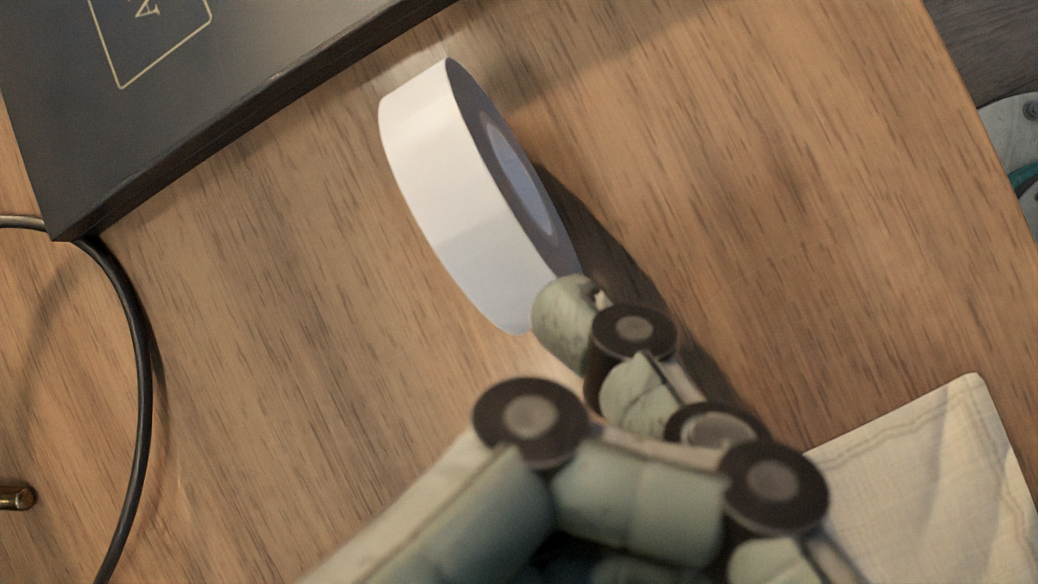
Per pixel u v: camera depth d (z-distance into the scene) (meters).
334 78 0.224
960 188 0.184
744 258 0.200
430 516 0.069
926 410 0.190
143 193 0.236
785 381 0.200
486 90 0.213
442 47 0.215
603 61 0.204
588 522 0.076
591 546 0.088
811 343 0.197
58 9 0.225
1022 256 0.181
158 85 0.217
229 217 0.237
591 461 0.076
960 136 0.182
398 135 0.149
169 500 0.254
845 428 0.197
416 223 0.221
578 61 0.206
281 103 0.224
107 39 0.221
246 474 0.244
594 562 0.087
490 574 0.069
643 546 0.075
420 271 0.222
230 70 0.210
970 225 0.184
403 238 0.223
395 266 0.224
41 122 0.231
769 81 0.194
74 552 0.270
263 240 0.235
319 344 0.233
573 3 0.204
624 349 0.118
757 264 0.199
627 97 0.203
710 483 0.073
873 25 0.185
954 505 0.190
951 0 0.829
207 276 0.241
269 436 0.241
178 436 0.250
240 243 0.237
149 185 0.233
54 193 0.231
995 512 0.187
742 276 0.200
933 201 0.186
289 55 0.205
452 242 0.146
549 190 0.211
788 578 0.065
